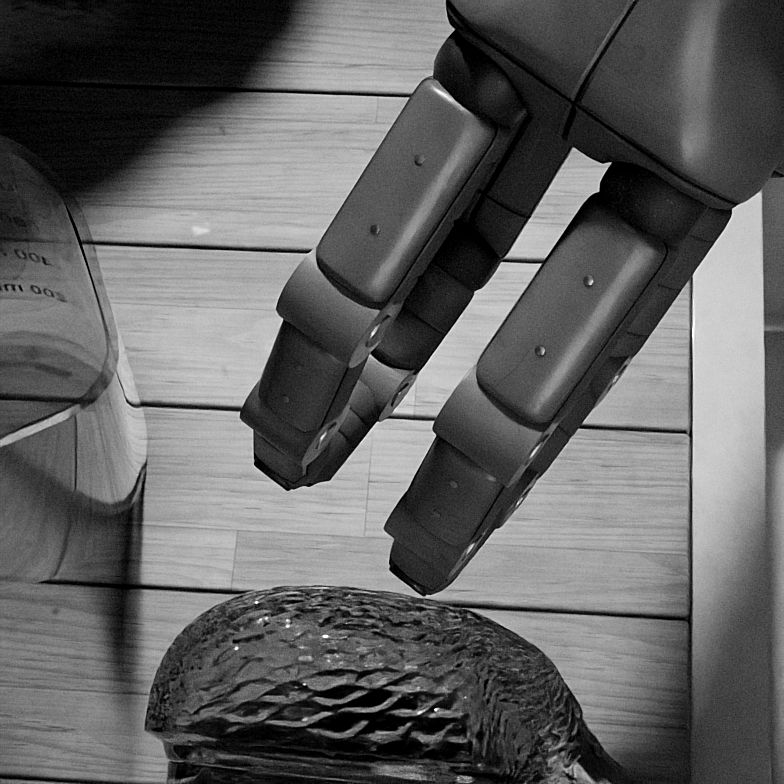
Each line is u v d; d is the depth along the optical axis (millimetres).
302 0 706
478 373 366
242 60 696
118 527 619
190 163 678
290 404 396
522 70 347
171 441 631
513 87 355
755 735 597
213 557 613
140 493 624
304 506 618
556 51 340
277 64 694
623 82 336
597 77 337
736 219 677
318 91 690
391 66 691
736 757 594
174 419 635
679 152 337
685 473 616
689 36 330
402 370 456
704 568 622
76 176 678
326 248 371
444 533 391
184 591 610
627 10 332
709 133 336
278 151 678
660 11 330
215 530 617
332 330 374
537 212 661
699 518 629
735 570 621
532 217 660
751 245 673
